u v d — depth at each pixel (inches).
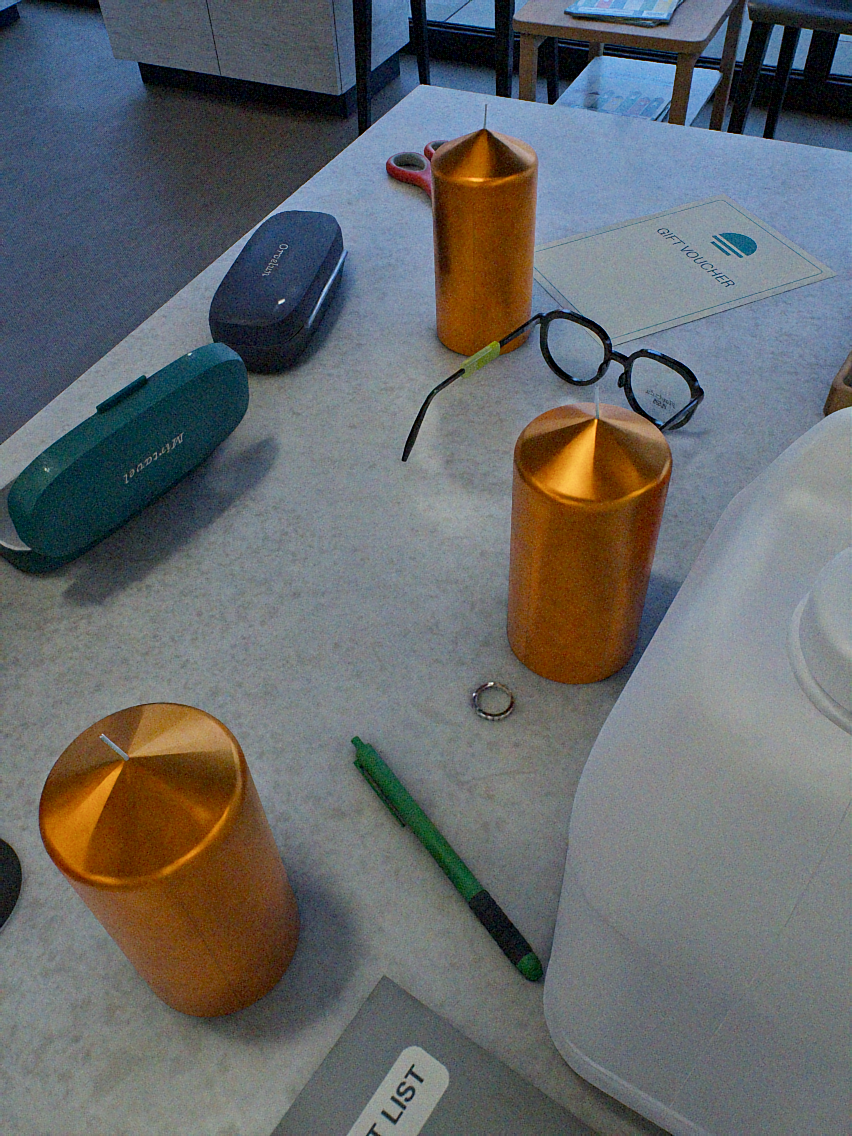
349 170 35.03
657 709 8.20
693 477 23.35
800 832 7.44
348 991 15.62
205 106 110.96
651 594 20.94
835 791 7.14
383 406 25.75
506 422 25.07
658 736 8.15
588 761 9.68
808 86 100.90
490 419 25.18
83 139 106.48
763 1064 10.26
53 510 19.38
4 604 21.61
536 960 15.50
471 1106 14.07
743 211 31.72
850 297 28.16
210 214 93.67
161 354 27.83
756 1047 10.08
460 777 18.15
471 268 24.94
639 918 9.26
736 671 7.69
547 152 35.27
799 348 26.62
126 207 95.42
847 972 7.98
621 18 78.16
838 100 100.52
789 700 7.47
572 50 109.40
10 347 79.95
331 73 100.93
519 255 24.95
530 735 18.70
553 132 36.36
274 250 27.97
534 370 26.50
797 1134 11.04
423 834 17.04
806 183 32.83
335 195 33.80
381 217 32.61
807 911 7.82
